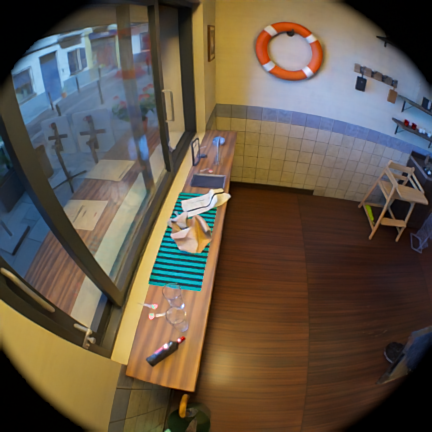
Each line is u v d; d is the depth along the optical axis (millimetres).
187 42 1135
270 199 2617
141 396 696
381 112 1681
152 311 757
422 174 1691
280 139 2214
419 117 1519
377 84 1476
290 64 1604
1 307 184
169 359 635
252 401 1194
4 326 180
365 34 1128
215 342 1547
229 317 1693
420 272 1786
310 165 2376
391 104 1570
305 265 2004
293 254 2094
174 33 1106
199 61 1262
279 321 1649
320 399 1128
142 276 857
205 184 1232
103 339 650
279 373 1341
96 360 431
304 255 2081
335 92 1696
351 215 2436
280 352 1464
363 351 1349
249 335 1581
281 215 2443
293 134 2142
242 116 2095
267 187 2696
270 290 1848
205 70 1363
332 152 2194
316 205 2551
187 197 1165
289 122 2052
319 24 1221
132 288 818
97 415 360
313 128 2043
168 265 894
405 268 1859
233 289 1866
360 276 1871
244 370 1380
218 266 2024
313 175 2466
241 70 1737
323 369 1312
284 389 1241
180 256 924
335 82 1620
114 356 622
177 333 703
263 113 2034
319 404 1097
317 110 1888
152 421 788
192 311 762
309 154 2277
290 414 1078
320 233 2261
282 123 2076
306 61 1543
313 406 1095
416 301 1554
